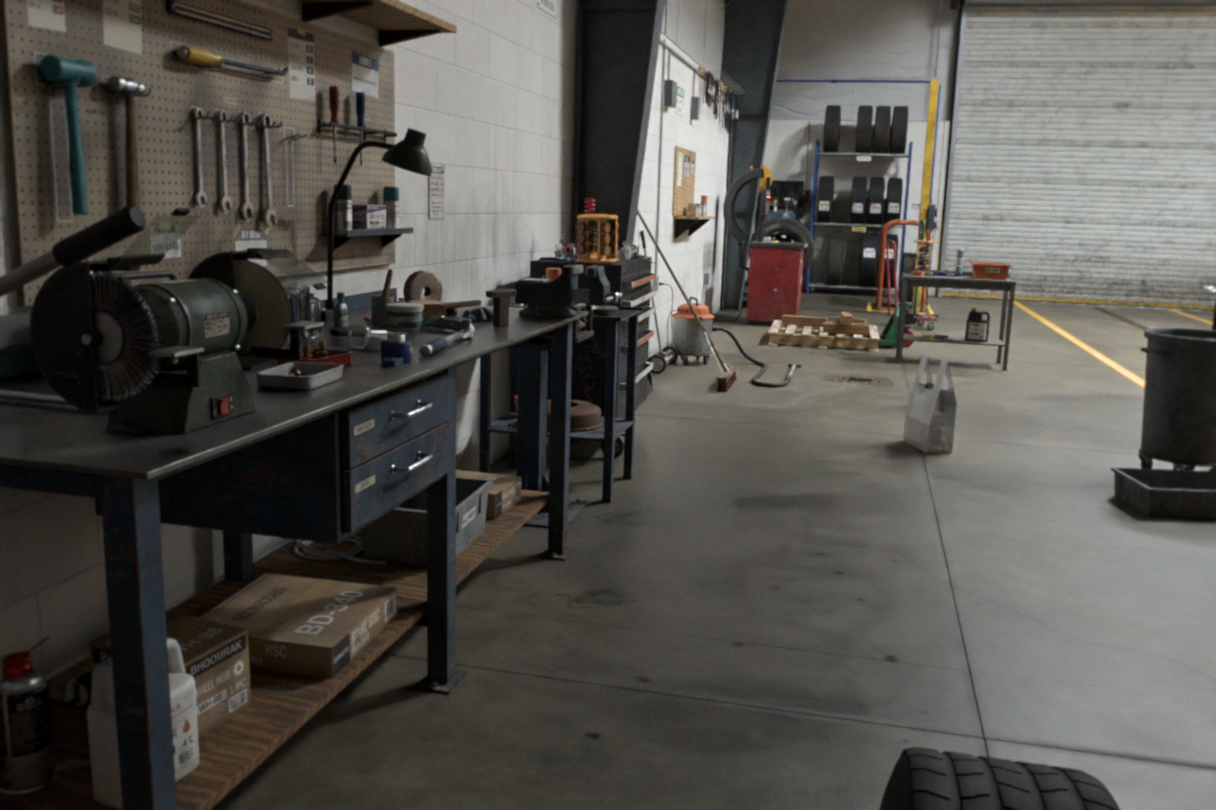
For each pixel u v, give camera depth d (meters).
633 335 4.807
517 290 3.520
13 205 2.140
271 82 2.994
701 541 4.059
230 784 1.907
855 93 16.063
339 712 2.629
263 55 2.943
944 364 5.605
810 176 16.297
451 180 4.393
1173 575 3.819
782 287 11.288
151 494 1.535
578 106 6.058
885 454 5.596
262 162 2.981
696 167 10.501
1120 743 2.582
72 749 1.987
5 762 1.820
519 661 2.955
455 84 4.355
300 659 2.328
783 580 3.660
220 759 1.973
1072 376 8.526
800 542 4.082
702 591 3.534
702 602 3.436
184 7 2.568
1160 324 13.005
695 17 10.644
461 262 4.572
